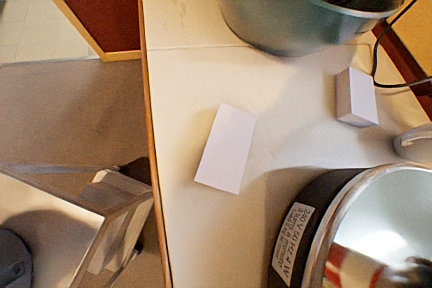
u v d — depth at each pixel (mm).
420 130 157
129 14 788
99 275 683
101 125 904
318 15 115
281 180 148
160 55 173
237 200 136
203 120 155
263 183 145
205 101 163
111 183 626
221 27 203
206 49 186
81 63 1011
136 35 919
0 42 968
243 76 181
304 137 168
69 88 944
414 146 159
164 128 147
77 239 249
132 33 900
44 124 853
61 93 925
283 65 198
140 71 1060
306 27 128
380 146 182
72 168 478
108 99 961
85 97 942
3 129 809
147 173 861
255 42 182
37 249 236
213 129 132
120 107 957
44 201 258
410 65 234
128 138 905
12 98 868
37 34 1031
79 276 249
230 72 180
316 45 150
